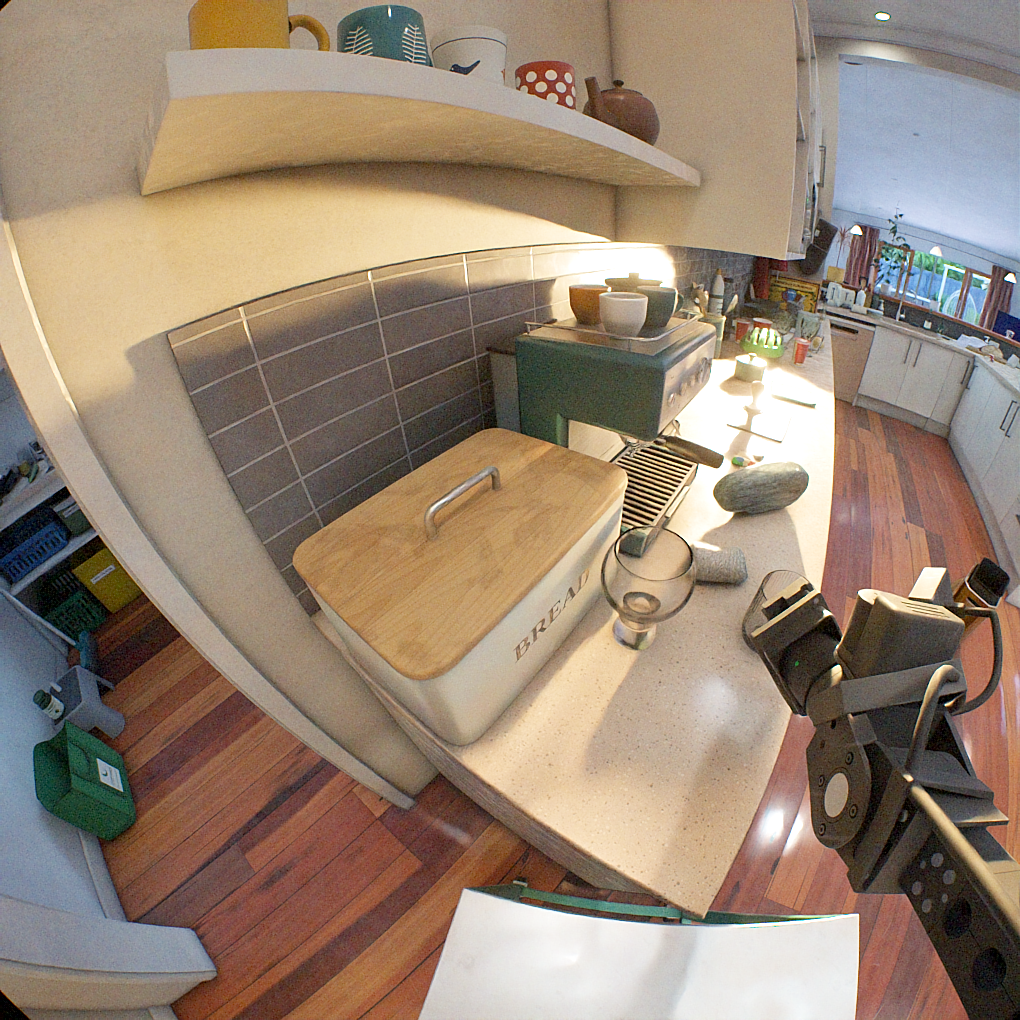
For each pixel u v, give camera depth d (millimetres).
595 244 771
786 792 915
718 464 532
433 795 1034
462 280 546
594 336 496
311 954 594
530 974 221
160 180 192
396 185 405
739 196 617
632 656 470
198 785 962
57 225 156
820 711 180
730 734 372
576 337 494
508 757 379
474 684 336
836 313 2830
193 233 261
